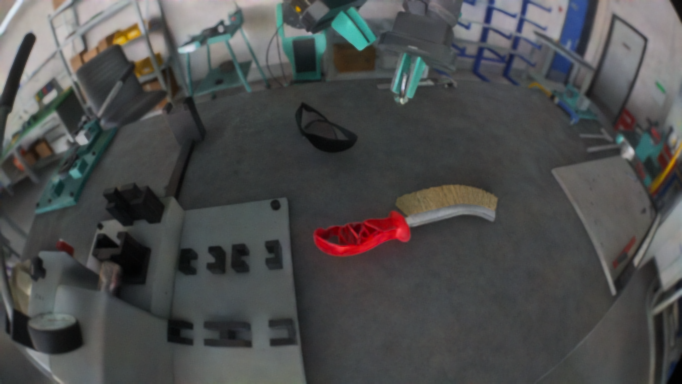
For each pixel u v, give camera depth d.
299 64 0.850
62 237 0.297
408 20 0.279
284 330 0.223
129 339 0.138
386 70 2.181
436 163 0.383
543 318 0.203
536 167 0.373
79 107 1.637
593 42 1.844
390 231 0.276
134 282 0.202
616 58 1.550
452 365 0.195
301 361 0.203
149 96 1.246
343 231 0.283
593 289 0.202
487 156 0.392
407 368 0.200
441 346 0.211
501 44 2.276
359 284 0.266
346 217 0.325
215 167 0.395
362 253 0.291
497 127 0.451
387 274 0.272
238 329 0.209
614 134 1.992
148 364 0.147
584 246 0.253
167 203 0.280
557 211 0.305
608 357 0.457
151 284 0.209
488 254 0.275
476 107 0.500
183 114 0.388
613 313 0.639
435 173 0.369
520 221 0.302
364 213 0.328
